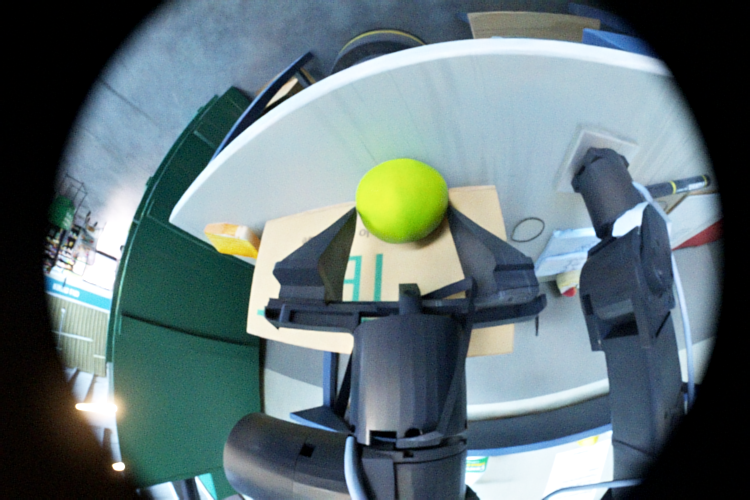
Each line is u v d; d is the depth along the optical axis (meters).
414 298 0.097
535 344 0.477
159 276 0.417
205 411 0.443
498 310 0.120
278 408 0.706
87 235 1.189
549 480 0.246
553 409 0.369
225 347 0.621
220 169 0.168
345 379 0.108
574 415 0.273
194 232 0.308
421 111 0.125
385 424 0.067
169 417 0.295
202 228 0.294
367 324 0.099
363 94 0.113
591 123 0.085
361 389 0.082
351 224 0.161
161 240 0.431
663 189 0.083
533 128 0.115
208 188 0.194
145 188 0.389
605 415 0.197
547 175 0.158
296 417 0.451
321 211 0.246
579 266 0.339
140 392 0.237
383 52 0.469
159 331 0.371
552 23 0.210
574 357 0.401
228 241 0.291
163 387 0.325
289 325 0.120
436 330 0.090
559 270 0.365
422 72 0.094
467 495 0.054
